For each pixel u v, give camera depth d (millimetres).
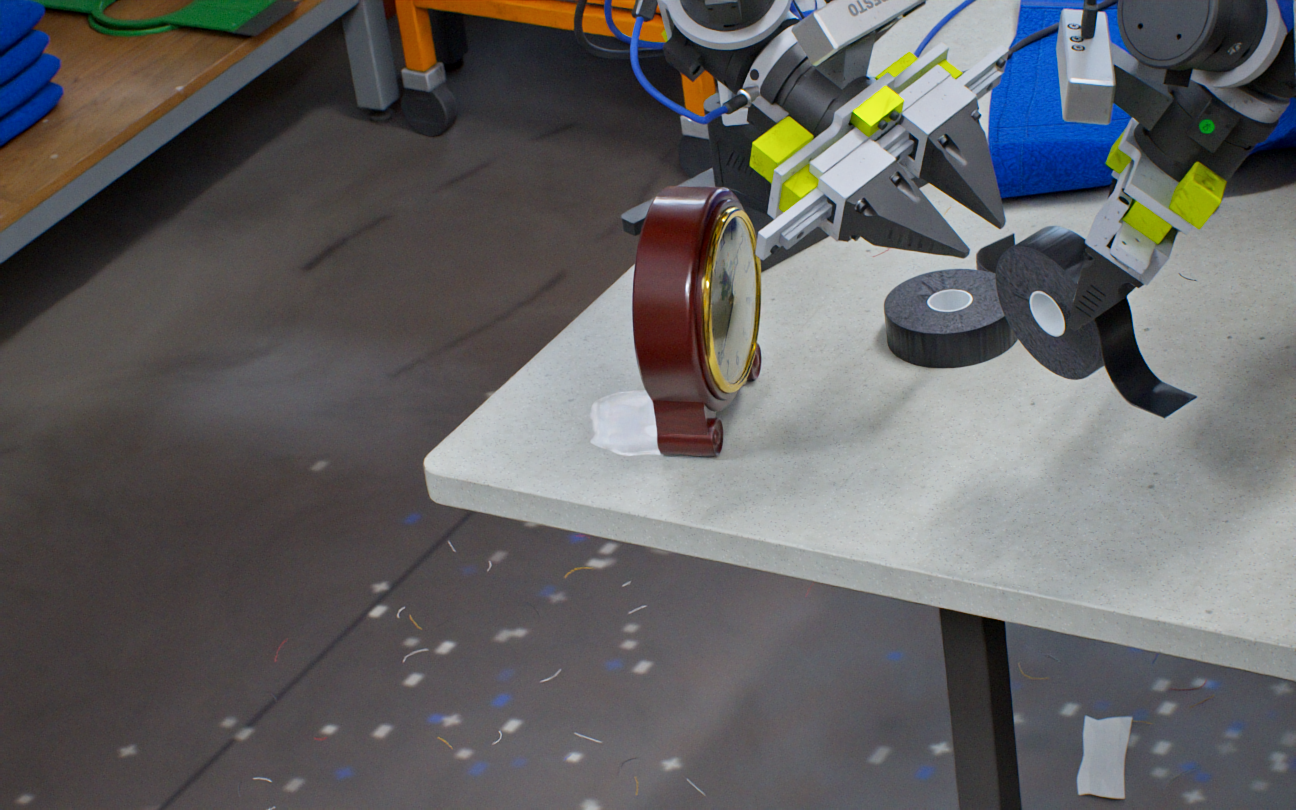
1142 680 3141
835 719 3148
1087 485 2029
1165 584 1931
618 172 4167
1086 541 1978
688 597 3351
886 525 2019
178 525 3586
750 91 1984
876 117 1956
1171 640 1906
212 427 3754
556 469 2120
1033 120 2434
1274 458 2029
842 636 3261
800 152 1952
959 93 1984
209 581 3484
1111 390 2119
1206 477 2021
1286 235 2260
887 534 2011
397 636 3355
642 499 2077
